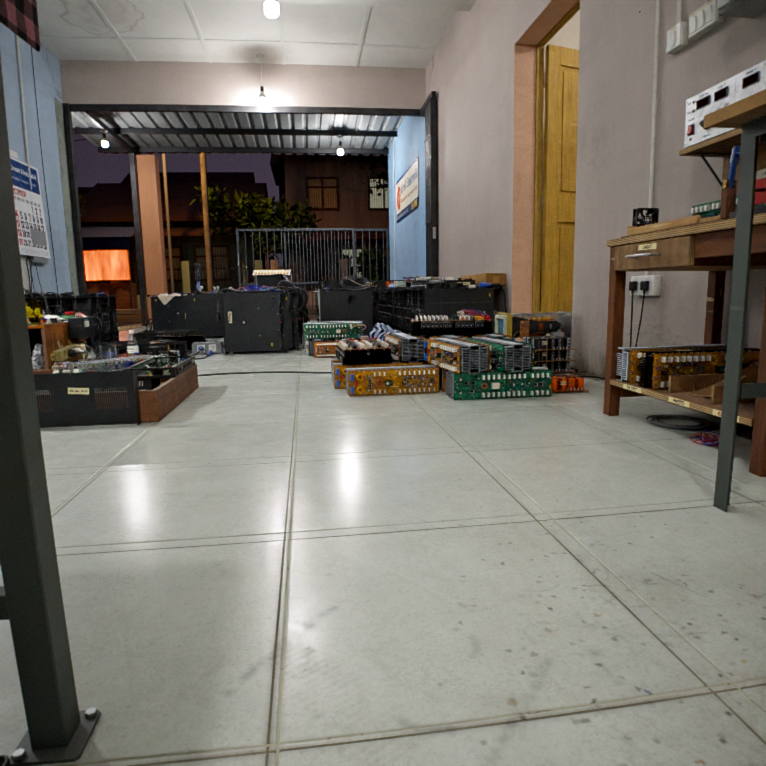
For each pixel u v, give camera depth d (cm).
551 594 83.2
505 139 414.0
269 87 640.4
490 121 444.6
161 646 72.2
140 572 92.1
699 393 165.8
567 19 351.2
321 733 57.3
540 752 54.2
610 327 197.1
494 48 427.3
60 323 284.6
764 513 110.8
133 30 544.5
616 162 268.8
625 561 92.8
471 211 506.1
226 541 103.6
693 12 204.5
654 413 203.4
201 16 522.0
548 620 76.6
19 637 52.5
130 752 54.9
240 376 317.6
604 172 280.1
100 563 95.3
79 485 135.9
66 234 615.5
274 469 146.4
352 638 73.5
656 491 124.7
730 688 62.0
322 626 76.3
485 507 117.9
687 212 220.0
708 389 169.6
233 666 68.1
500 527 107.6
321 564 94.2
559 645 71.0
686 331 224.1
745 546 96.8
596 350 296.3
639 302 255.6
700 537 100.9
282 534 106.4
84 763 53.6
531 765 52.7
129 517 115.5
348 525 110.0
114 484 136.3
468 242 519.6
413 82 661.3
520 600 81.8
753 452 134.0
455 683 64.5
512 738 56.1
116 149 904.5
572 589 84.5
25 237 512.9
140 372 251.1
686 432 175.4
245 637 74.1
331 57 624.0
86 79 612.4
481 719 59.0
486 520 111.1
